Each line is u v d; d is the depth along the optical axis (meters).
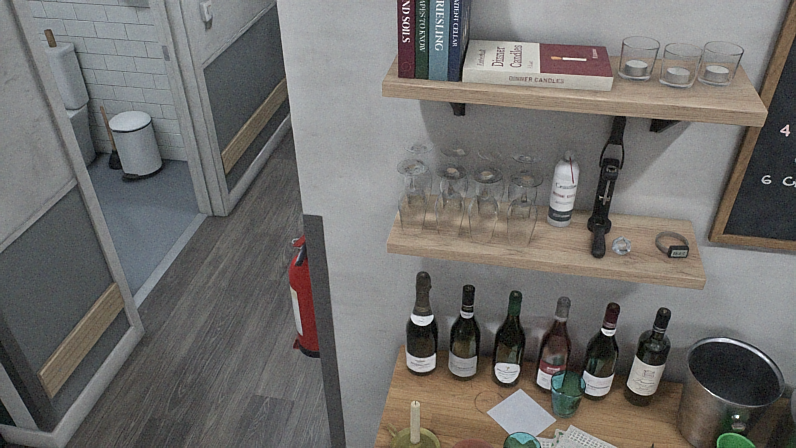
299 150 1.493
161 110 4.122
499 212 1.433
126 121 3.967
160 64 3.919
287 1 1.285
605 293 1.573
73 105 4.002
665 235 1.359
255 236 3.659
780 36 1.138
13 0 2.065
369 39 1.300
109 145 4.371
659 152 1.327
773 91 1.192
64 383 2.542
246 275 3.389
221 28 3.512
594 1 1.175
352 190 1.532
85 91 4.070
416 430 1.449
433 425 1.575
